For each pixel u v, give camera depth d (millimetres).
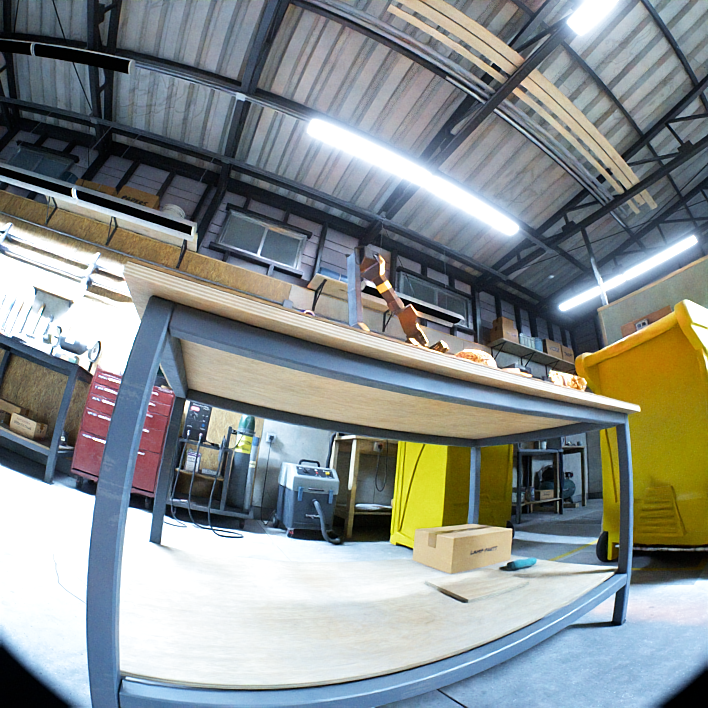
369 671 345
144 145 3254
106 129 2811
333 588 748
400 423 1174
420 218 4262
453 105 2972
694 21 1526
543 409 702
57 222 2484
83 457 1658
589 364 1704
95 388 1885
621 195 2957
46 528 801
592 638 545
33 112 2412
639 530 1079
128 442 327
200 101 2873
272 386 822
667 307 2255
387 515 3033
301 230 3929
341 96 2985
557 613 520
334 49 2563
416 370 573
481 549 1011
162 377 2266
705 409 980
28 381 1918
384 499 3091
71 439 1973
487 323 5015
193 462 2059
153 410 2053
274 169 3668
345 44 2494
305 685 295
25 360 1957
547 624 475
